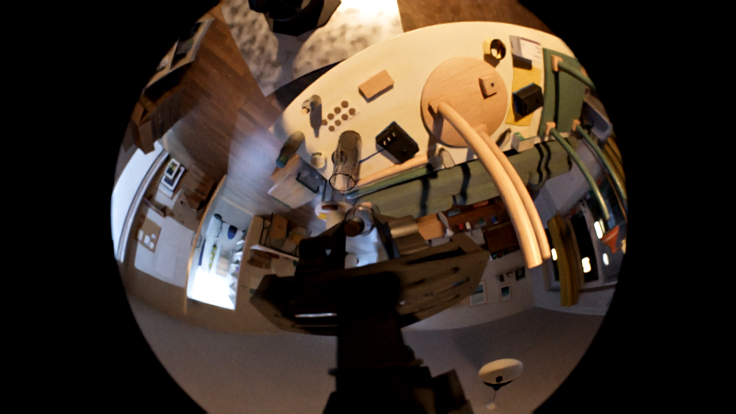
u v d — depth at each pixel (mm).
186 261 945
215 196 1251
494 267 2641
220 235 2756
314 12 90
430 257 74
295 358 1239
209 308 1029
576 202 518
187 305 498
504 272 2357
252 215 2500
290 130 396
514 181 234
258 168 1426
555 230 967
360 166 561
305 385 685
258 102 755
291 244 3155
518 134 309
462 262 60
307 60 230
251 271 2080
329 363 1314
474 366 769
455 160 507
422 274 58
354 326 50
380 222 125
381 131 420
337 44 200
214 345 560
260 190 1805
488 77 178
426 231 1284
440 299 70
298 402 386
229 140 983
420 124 391
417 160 492
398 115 371
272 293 58
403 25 358
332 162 516
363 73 260
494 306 2185
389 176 611
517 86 170
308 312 63
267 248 2066
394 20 134
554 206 1098
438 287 65
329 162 538
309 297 58
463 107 296
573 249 632
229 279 2626
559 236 875
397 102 333
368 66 242
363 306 60
